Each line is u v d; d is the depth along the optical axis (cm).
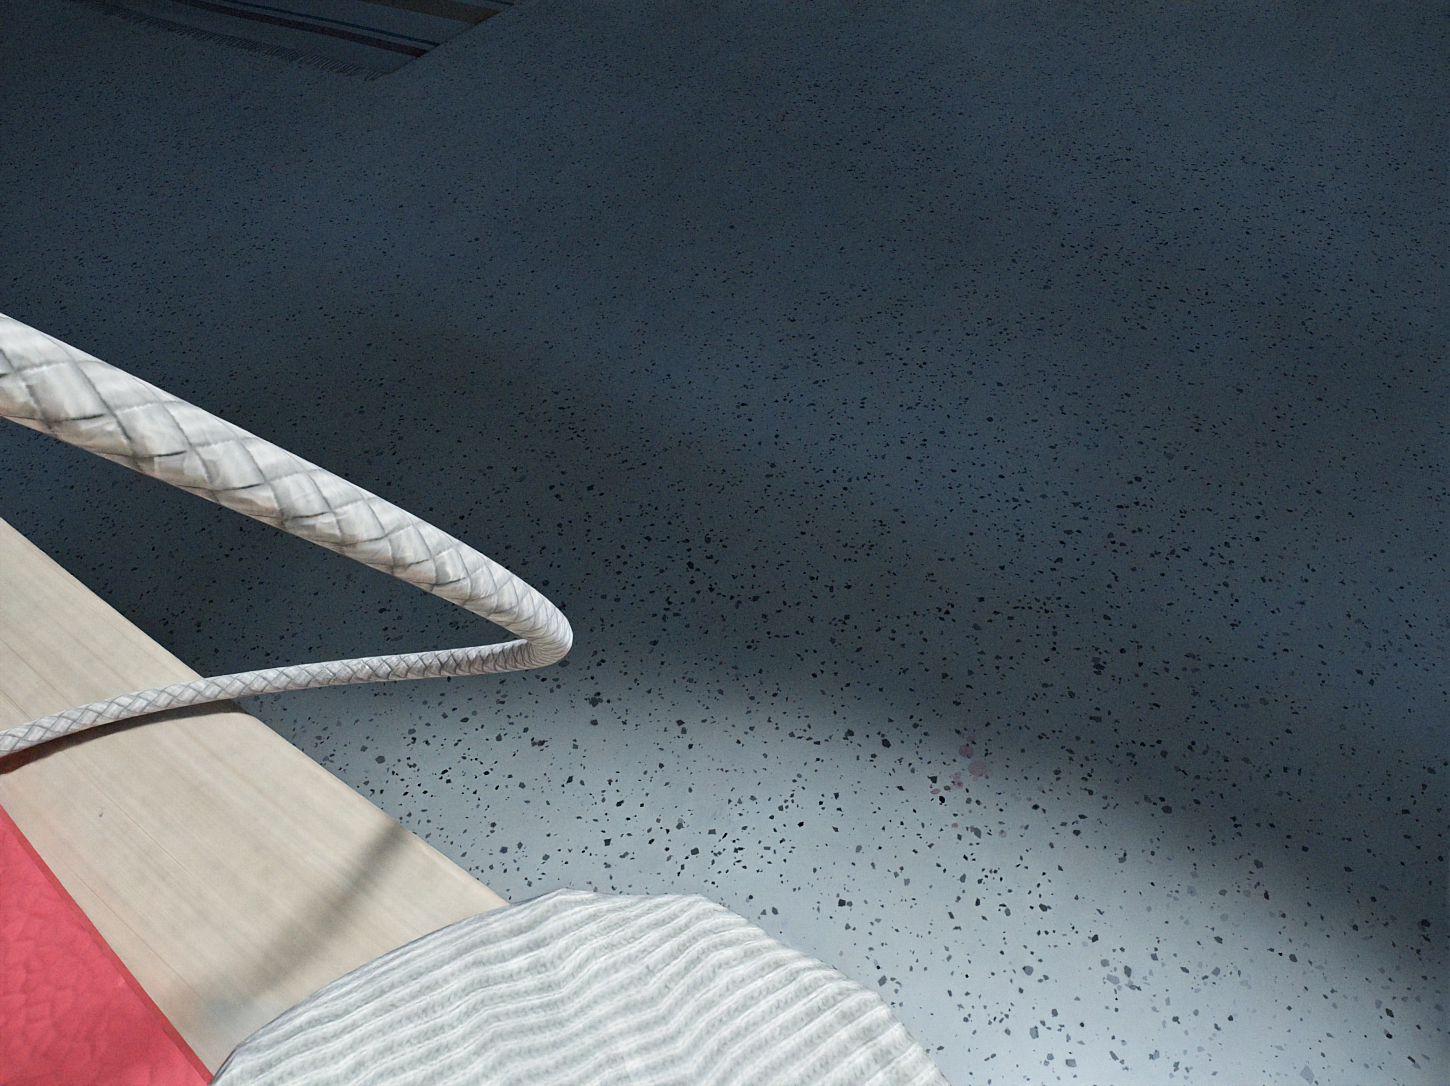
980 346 133.2
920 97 182.0
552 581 110.0
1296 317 133.5
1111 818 88.0
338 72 205.5
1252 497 112.3
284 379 137.1
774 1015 9.0
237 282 154.3
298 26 225.1
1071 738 93.5
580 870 87.7
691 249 153.1
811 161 168.8
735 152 172.4
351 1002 8.9
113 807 10.9
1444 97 173.8
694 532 113.7
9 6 249.1
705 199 162.6
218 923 10.0
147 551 116.8
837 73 190.6
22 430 133.7
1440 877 82.2
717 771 93.2
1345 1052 73.8
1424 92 175.6
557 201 164.8
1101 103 176.9
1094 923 82.0
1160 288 139.3
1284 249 144.2
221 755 11.3
